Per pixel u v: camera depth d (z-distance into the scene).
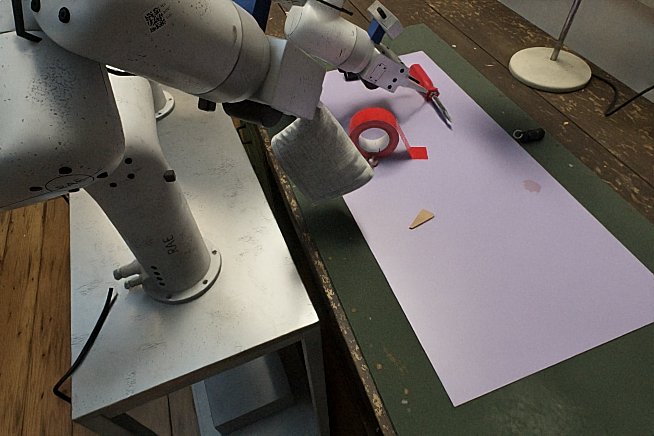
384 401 0.477
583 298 0.554
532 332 0.525
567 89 0.861
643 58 0.855
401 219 0.650
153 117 0.470
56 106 0.231
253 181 0.780
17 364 1.438
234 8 0.285
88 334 0.588
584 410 0.465
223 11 0.268
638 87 0.882
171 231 0.529
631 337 0.519
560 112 0.828
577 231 0.626
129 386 0.540
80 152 0.240
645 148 0.750
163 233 0.522
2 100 0.226
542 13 1.062
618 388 0.480
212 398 1.107
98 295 0.629
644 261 0.590
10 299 1.606
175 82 0.274
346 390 1.352
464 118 0.812
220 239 0.692
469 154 0.744
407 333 0.530
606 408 0.466
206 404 1.193
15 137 0.224
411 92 0.874
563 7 0.999
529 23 1.070
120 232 0.518
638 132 0.779
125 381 0.544
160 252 0.543
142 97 0.464
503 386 0.484
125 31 0.214
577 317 0.536
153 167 0.449
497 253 0.604
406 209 0.663
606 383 0.484
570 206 0.658
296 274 0.644
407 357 0.510
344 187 0.564
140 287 0.636
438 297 0.560
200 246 0.604
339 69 0.757
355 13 1.134
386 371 0.499
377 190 0.692
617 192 0.682
